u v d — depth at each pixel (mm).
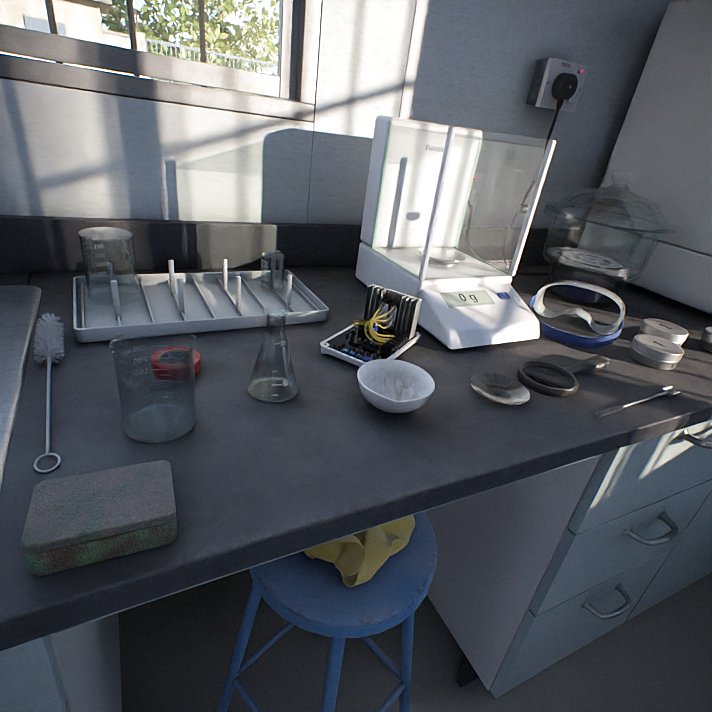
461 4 911
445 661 1159
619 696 1147
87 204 788
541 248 1306
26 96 692
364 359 632
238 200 895
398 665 1135
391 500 429
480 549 984
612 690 1156
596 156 1267
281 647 1136
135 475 372
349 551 654
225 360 610
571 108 1091
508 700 1102
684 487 897
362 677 1101
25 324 617
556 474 781
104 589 322
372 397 523
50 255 778
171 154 808
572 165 1243
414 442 509
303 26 810
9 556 334
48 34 685
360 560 642
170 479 373
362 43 863
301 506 407
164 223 832
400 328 712
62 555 321
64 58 704
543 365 703
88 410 485
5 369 526
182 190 843
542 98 1041
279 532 380
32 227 748
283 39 818
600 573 920
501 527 918
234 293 806
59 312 667
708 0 970
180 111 785
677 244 1065
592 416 608
